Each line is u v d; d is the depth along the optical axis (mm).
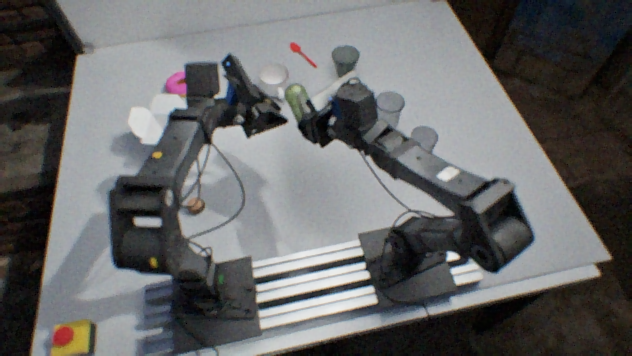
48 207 1738
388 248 969
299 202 1094
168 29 1452
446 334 1748
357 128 780
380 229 996
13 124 1738
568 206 1074
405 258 849
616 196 2096
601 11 2039
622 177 2160
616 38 2090
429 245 748
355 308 906
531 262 992
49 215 1789
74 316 940
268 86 1242
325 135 856
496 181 594
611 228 1999
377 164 757
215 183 1131
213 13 1437
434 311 936
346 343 1736
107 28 1399
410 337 1744
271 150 1190
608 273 1888
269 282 976
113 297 963
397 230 841
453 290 912
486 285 963
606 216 2034
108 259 1015
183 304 886
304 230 1049
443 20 1501
